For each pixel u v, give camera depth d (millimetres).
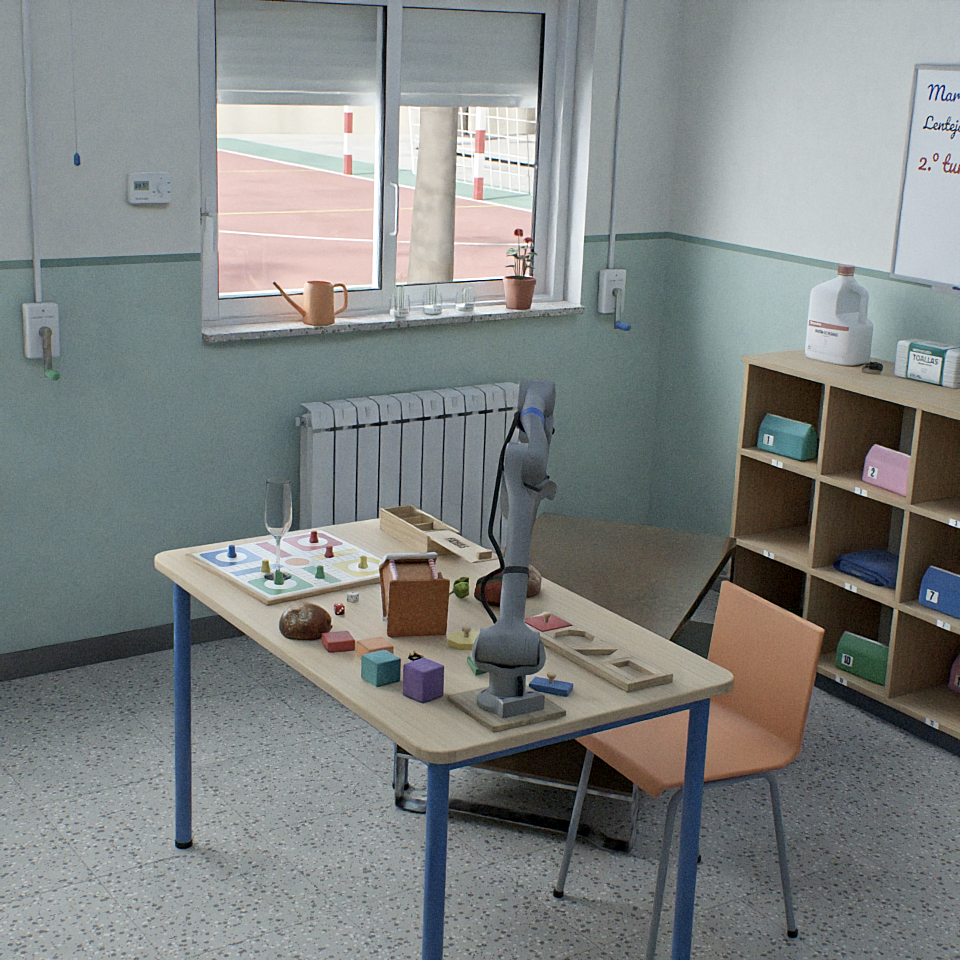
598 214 5476
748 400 4921
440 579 3153
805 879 3766
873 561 4699
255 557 3587
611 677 2997
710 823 4008
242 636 5086
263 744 4338
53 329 4468
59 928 3449
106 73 4419
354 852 3797
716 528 5646
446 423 5185
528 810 4032
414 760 4278
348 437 4991
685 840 3154
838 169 4976
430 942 2841
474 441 5266
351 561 3585
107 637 4834
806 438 4808
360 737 4402
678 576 4441
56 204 4432
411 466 5151
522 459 2916
